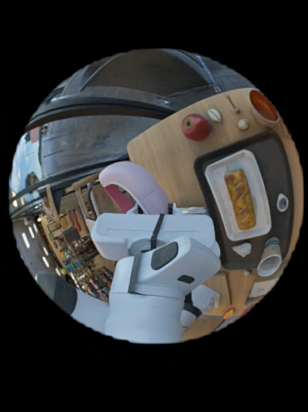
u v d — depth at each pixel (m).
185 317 0.324
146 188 0.250
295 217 0.178
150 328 0.067
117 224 0.214
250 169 0.257
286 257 0.195
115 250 0.182
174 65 0.382
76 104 0.285
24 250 1.955
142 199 0.253
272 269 0.187
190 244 0.104
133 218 0.226
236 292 0.366
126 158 1.536
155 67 0.399
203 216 0.224
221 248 0.363
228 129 0.263
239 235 0.314
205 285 0.445
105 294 3.106
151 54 0.260
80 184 0.787
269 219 0.237
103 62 0.365
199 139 0.283
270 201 0.239
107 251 0.186
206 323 1.281
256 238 0.285
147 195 0.250
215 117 0.256
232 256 0.351
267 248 0.225
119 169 0.250
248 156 0.247
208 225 0.205
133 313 0.083
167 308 0.092
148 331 0.062
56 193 1.093
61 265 7.855
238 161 0.272
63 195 2.191
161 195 0.267
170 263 0.103
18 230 2.104
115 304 0.095
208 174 0.325
